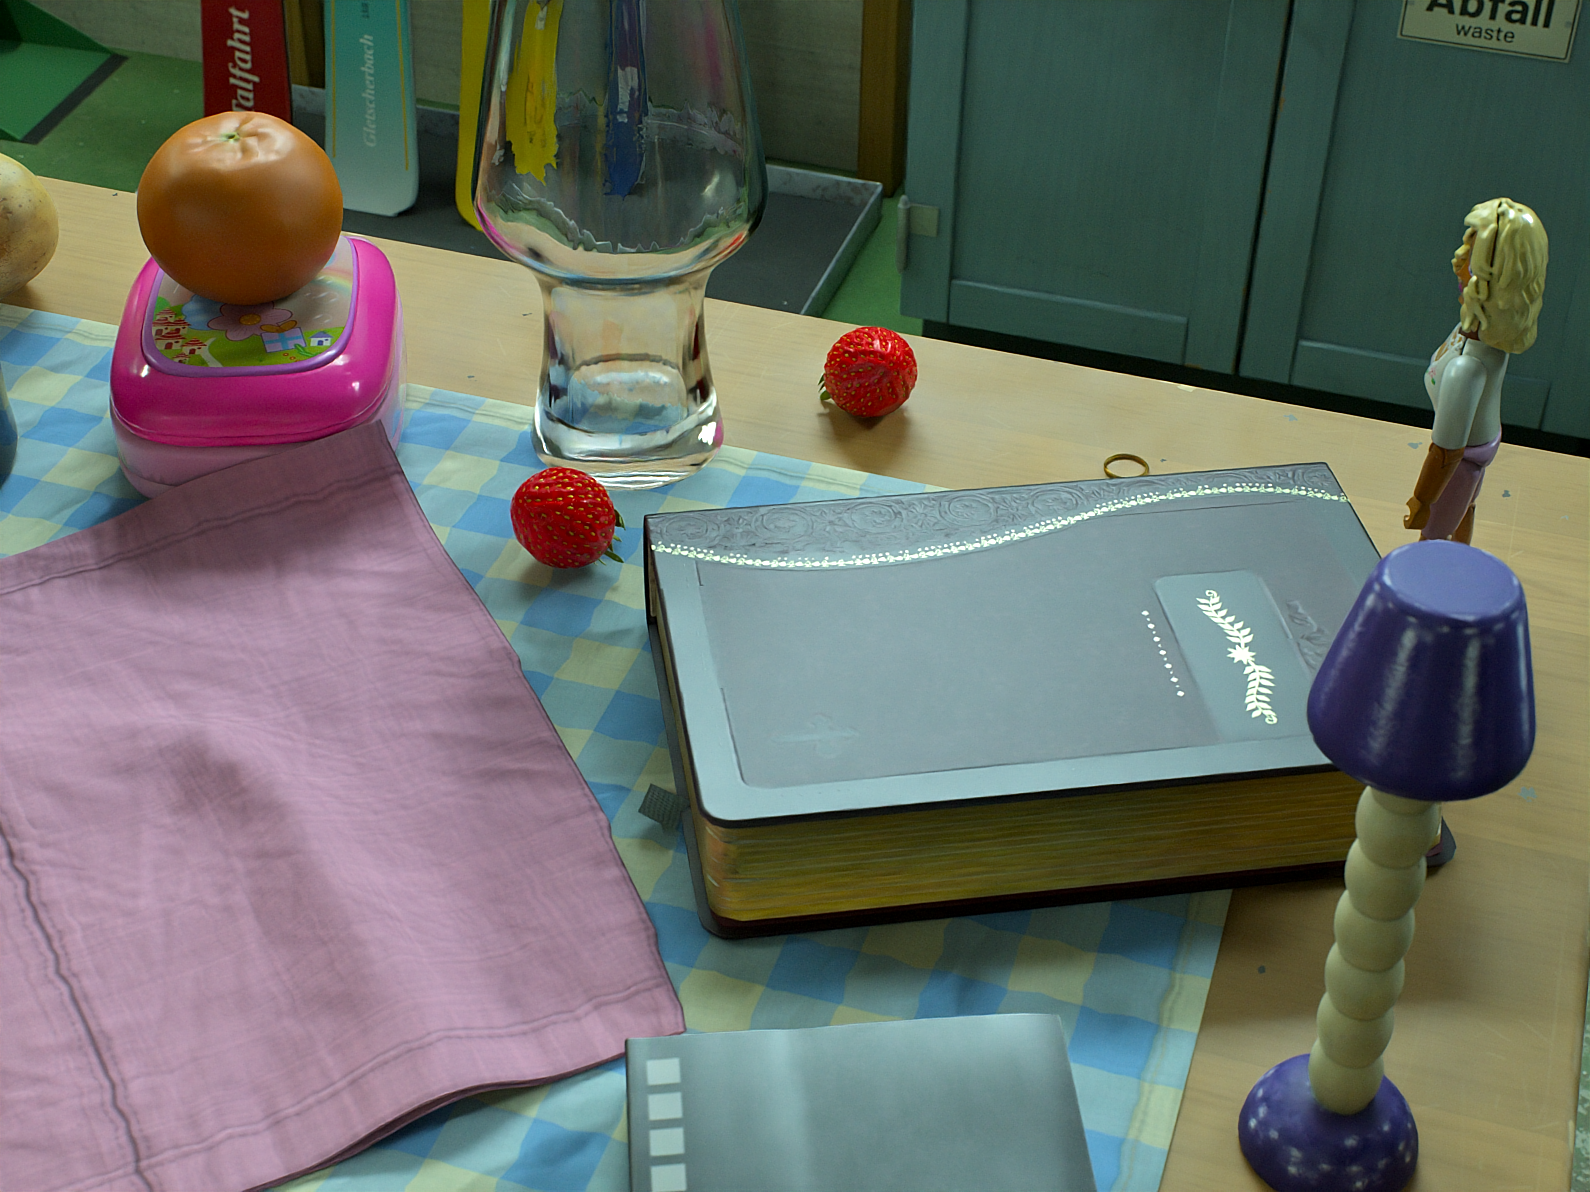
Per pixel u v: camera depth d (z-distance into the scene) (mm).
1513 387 2035
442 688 704
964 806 613
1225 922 641
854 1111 565
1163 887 645
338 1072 585
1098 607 675
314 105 2630
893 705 640
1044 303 2125
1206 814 641
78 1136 572
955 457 808
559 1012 607
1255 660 658
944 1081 572
